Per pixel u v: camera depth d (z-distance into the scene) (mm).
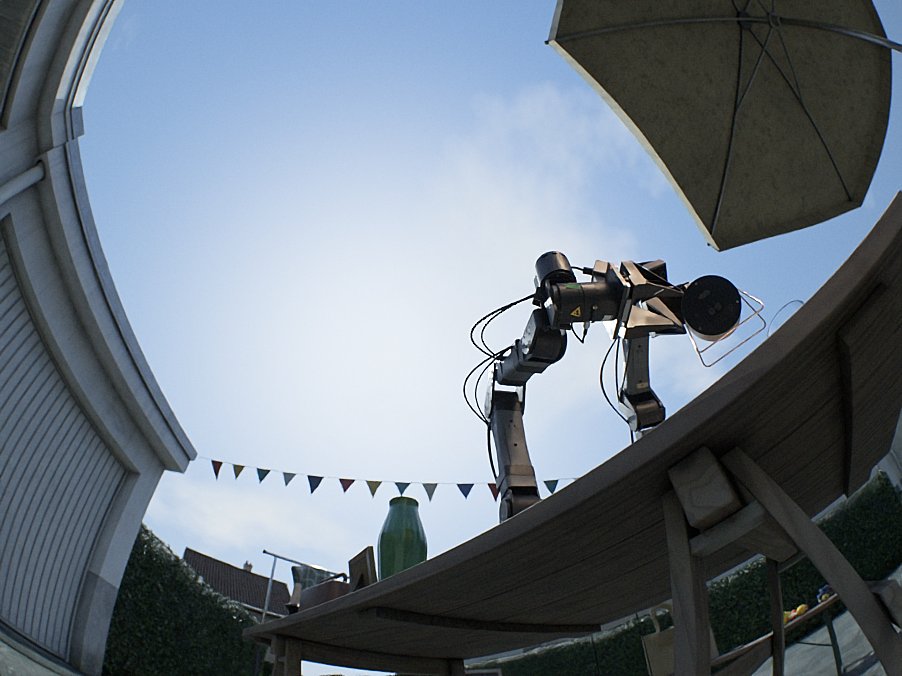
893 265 178
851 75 1012
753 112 1377
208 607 3347
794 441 315
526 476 652
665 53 1216
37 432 1512
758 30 1166
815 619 2664
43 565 1235
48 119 1086
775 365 236
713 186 1545
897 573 1579
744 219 1599
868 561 2432
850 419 283
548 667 5462
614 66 1213
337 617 600
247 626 4245
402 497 886
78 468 1915
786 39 1117
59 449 1728
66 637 1130
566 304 534
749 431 286
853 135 1227
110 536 2041
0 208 962
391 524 816
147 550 2539
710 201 1577
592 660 4985
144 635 2078
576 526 362
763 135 1413
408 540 780
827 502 519
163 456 2875
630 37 1171
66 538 1595
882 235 175
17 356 1355
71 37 823
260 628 824
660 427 302
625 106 1286
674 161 1430
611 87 1246
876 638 84
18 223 1167
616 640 4925
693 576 254
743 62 1279
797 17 988
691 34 1191
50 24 586
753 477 254
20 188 1057
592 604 630
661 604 1554
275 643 767
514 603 554
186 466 3098
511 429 740
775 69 1254
